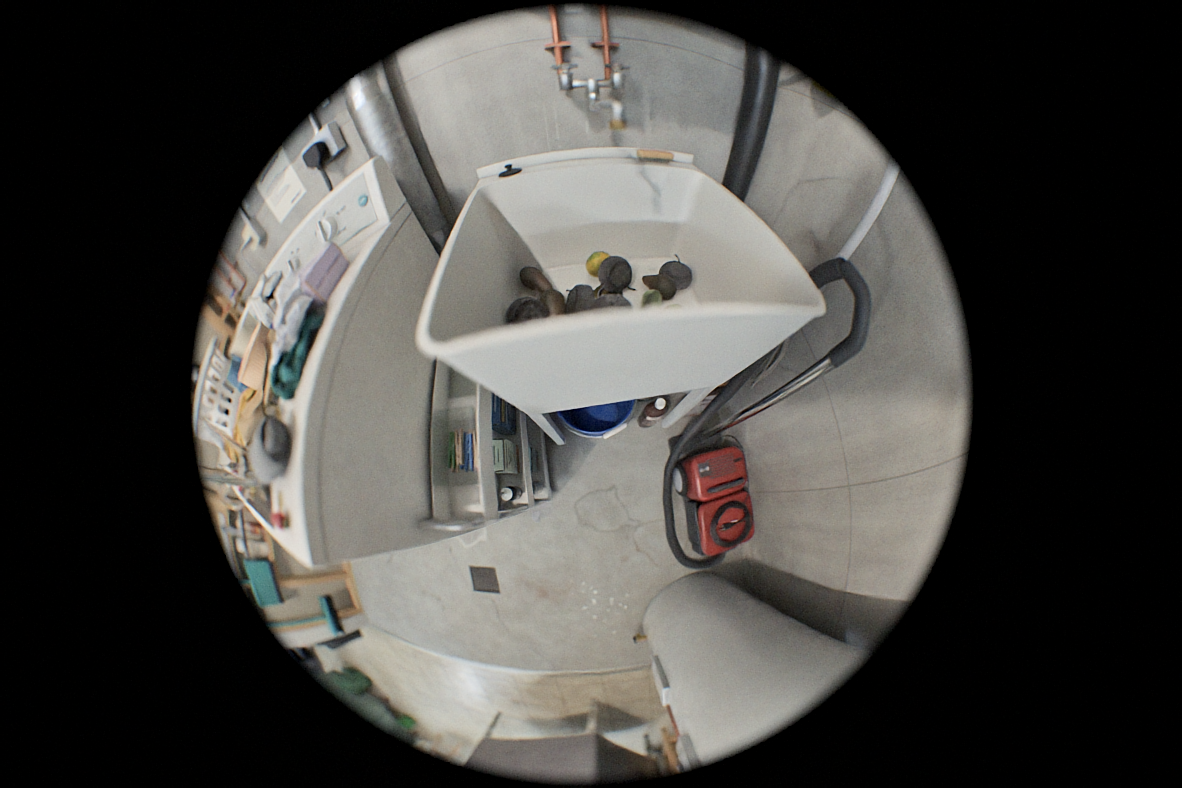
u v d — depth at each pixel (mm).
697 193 433
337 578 623
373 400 263
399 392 327
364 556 169
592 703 485
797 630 203
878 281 174
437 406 426
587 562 851
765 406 495
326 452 164
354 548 159
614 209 506
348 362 217
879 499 199
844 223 200
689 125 305
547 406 482
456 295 305
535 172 389
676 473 890
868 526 211
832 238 257
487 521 345
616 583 808
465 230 334
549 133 345
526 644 694
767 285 334
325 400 174
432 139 270
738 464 763
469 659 630
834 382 374
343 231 234
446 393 469
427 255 414
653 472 970
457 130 273
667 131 336
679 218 529
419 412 378
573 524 914
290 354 147
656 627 577
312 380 155
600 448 1021
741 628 323
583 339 249
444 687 492
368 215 237
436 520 329
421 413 384
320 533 119
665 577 799
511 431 677
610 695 532
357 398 231
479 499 405
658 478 959
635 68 159
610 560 849
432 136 261
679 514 896
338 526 149
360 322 238
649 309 219
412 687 422
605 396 473
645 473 971
